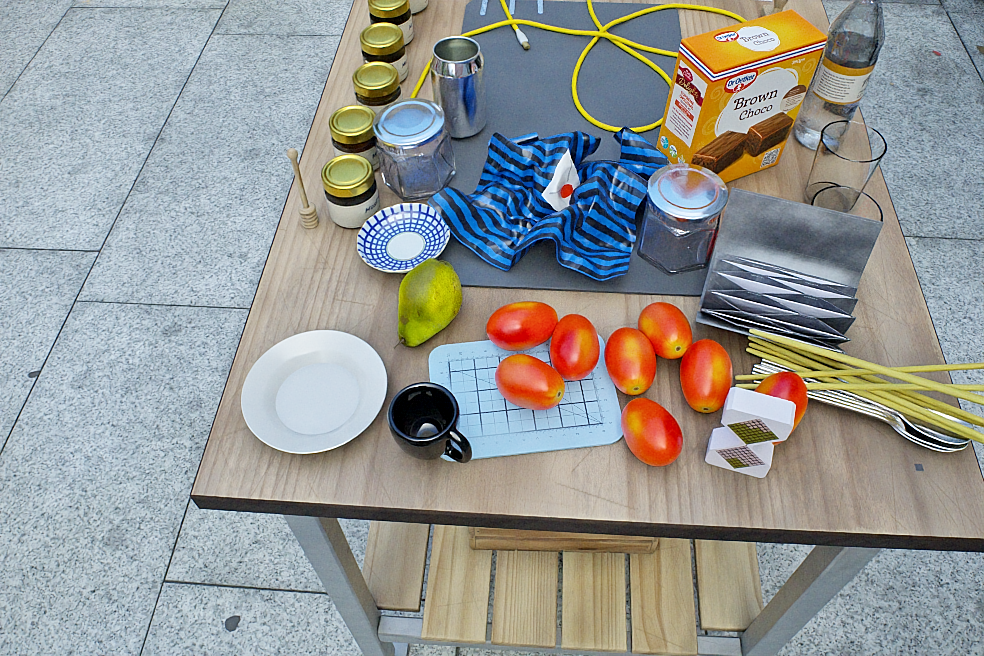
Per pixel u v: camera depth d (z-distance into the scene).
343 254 0.887
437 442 0.679
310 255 0.887
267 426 0.733
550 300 0.842
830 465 0.718
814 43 0.823
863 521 0.684
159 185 2.211
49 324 1.912
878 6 0.842
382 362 0.769
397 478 0.718
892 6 2.724
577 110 1.032
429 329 0.785
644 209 0.918
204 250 2.054
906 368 0.726
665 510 0.695
